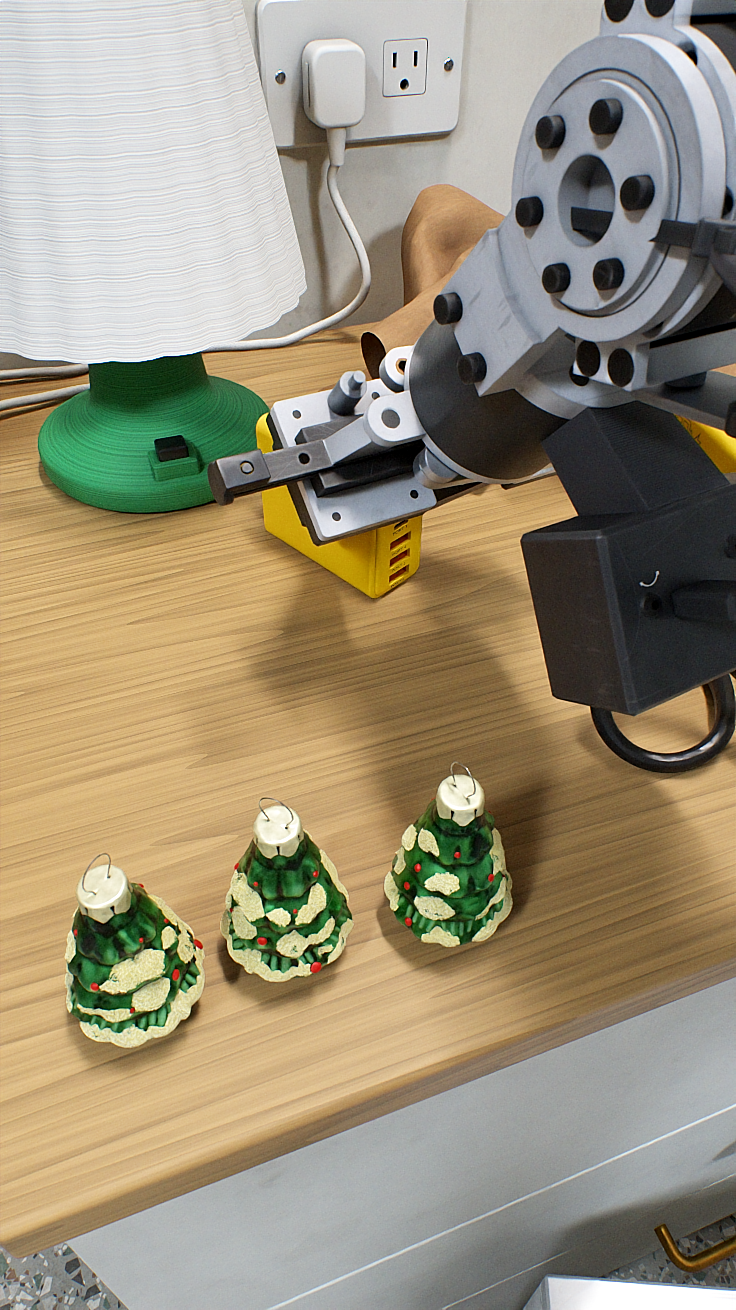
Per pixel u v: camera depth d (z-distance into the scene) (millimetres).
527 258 189
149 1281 295
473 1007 243
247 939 232
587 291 173
